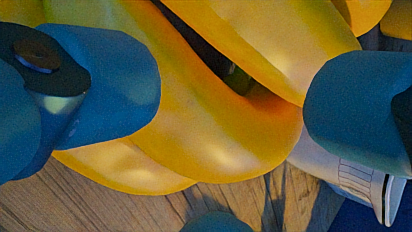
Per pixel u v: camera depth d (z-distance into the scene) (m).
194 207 0.262
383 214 0.279
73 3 0.104
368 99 0.067
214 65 0.234
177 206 0.247
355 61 0.073
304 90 0.134
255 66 0.120
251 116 0.144
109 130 0.071
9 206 0.158
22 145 0.051
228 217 0.097
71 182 0.178
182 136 0.123
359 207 0.680
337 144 0.075
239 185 0.302
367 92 0.067
